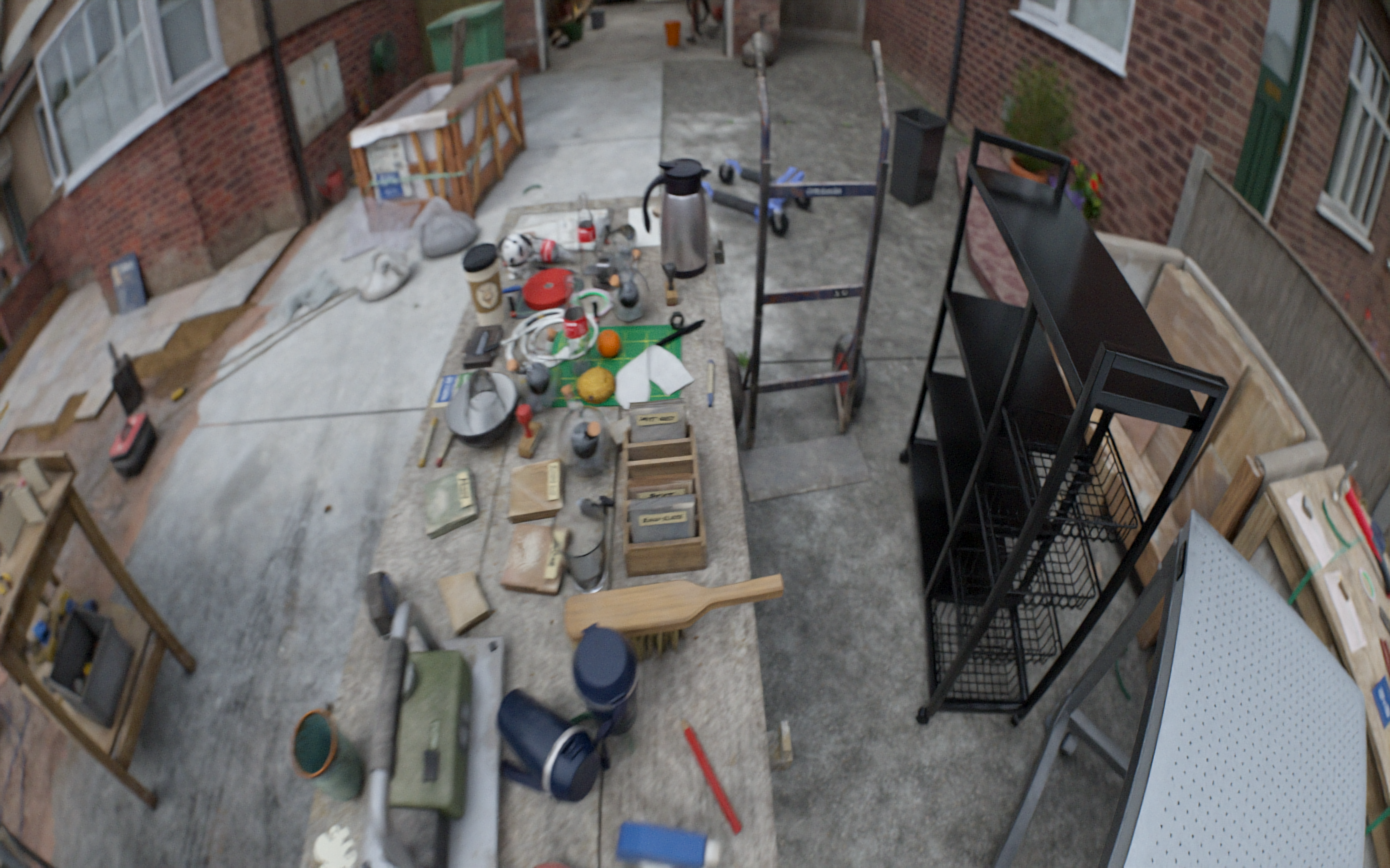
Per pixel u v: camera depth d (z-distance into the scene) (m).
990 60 4.082
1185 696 0.576
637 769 0.632
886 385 2.316
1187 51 1.819
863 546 1.795
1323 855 0.281
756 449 2.079
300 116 3.507
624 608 0.693
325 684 1.430
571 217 1.578
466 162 3.393
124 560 1.602
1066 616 1.544
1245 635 0.606
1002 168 4.020
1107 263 1.030
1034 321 0.978
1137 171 2.478
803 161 3.974
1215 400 0.640
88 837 0.766
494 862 0.526
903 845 1.176
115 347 2.858
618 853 0.394
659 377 1.096
